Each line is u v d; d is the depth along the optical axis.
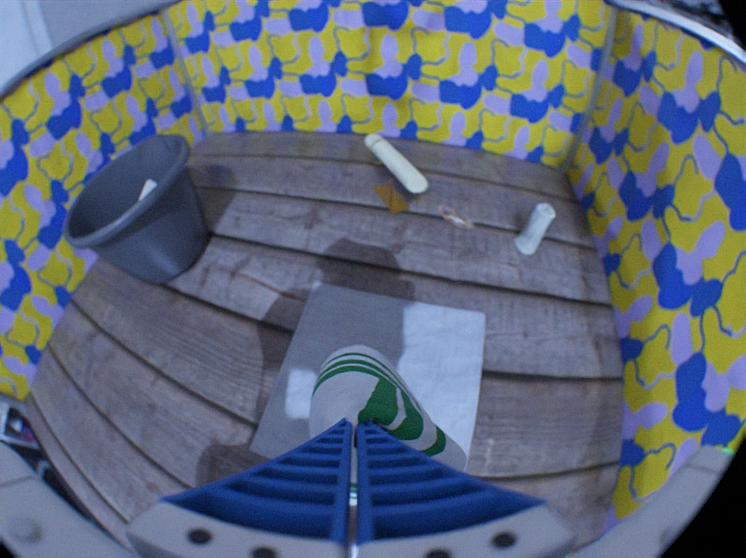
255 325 0.472
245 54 0.722
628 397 0.244
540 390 0.329
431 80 0.651
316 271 0.537
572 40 0.382
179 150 0.522
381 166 0.739
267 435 0.344
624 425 0.220
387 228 0.591
